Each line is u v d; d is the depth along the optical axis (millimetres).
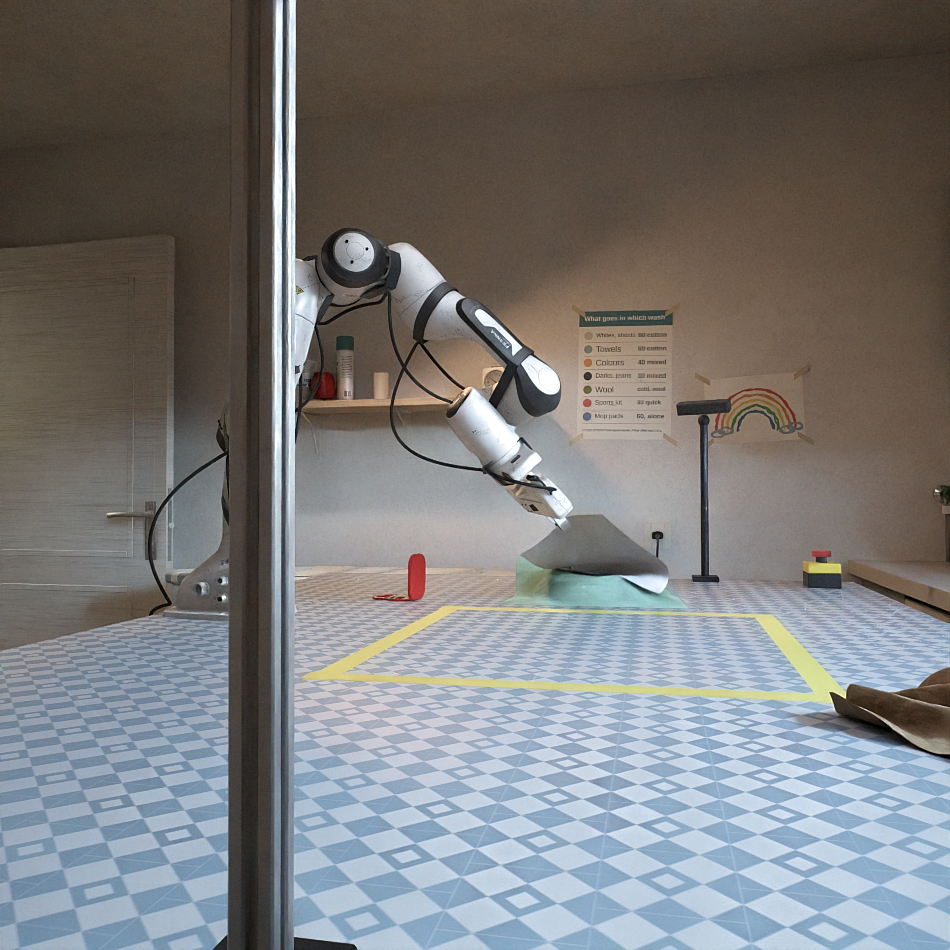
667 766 613
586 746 663
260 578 321
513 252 2738
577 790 564
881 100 2514
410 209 2815
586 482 2672
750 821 509
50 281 2938
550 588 1590
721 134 2609
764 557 2554
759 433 2563
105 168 3062
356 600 1599
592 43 2425
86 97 2742
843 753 643
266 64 325
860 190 2520
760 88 2587
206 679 911
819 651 1062
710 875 437
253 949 323
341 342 2717
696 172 2622
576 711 771
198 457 2958
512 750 653
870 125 2518
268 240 323
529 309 2723
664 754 642
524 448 1489
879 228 2507
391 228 2827
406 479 2796
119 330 2866
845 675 920
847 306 2520
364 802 543
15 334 2969
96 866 450
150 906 406
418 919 393
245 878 321
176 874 440
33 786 575
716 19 2304
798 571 2533
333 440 2853
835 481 2516
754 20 2310
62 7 2238
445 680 900
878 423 2495
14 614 2944
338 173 2872
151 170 3022
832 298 2530
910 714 699
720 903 407
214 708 786
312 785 575
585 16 2288
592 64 2543
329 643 1132
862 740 677
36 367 2945
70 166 3093
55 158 3107
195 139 2988
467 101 2778
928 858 457
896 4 2237
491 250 2753
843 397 2517
